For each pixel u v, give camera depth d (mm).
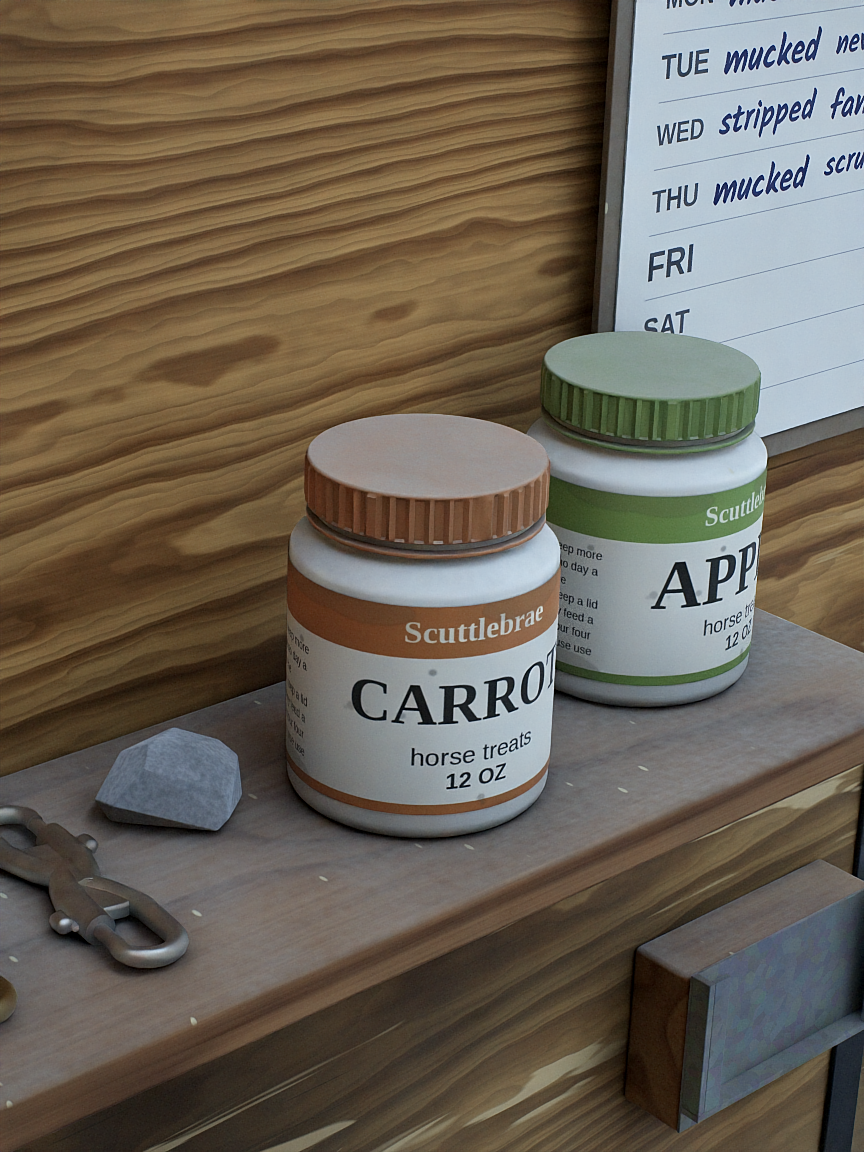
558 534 902
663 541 888
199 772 816
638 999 1161
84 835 799
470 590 783
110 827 822
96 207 806
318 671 807
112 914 759
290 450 901
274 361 881
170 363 849
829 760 906
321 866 802
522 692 810
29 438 818
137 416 846
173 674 897
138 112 805
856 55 1026
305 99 852
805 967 1191
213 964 744
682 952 1151
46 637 850
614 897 1132
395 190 895
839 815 1243
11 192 781
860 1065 1333
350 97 866
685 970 1136
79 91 787
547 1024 1128
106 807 816
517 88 921
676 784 864
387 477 787
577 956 1127
